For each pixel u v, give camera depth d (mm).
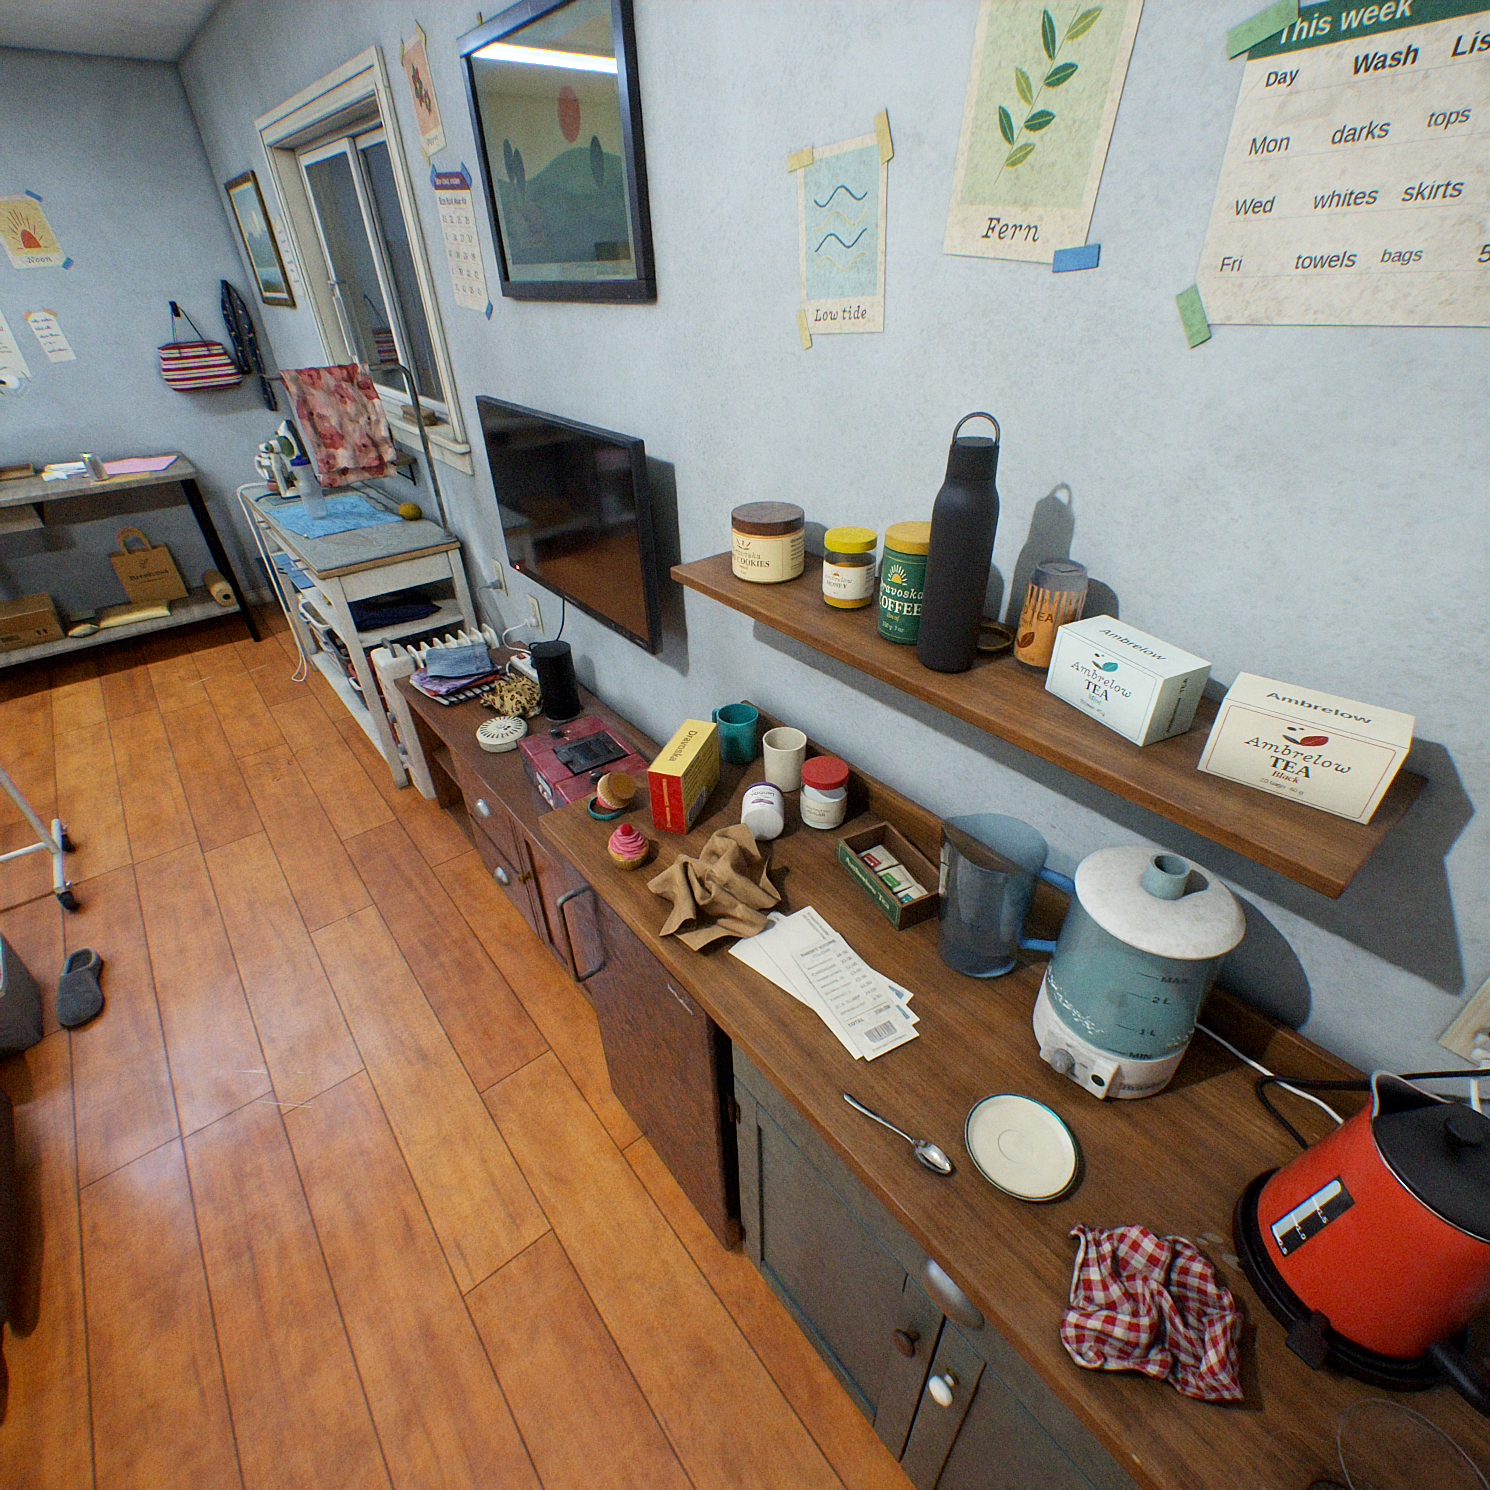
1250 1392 648
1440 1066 786
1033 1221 765
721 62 1033
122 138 3336
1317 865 606
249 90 2677
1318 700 670
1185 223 693
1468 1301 589
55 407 3557
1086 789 1003
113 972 2147
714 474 1384
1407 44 549
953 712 843
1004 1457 888
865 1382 1181
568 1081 1836
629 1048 1481
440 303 2061
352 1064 1886
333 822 2698
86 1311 1453
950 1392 878
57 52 3124
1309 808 666
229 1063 1896
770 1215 1247
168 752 3106
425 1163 1677
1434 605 654
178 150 3459
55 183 3269
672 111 1137
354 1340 1405
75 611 3918
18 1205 1619
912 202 892
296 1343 1403
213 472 4038
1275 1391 649
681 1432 1286
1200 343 718
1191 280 705
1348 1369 651
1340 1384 652
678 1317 1425
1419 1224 578
